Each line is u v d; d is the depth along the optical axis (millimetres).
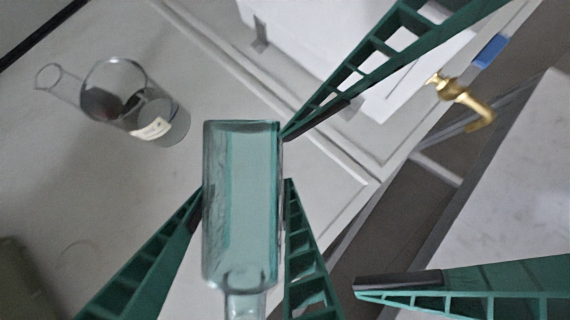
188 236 98
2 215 380
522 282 56
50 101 429
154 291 74
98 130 403
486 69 1299
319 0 244
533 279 55
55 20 473
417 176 1190
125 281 71
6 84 450
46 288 343
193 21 441
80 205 371
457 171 1177
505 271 61
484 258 410
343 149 353
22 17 433
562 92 470
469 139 1211
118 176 378
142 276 84
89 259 348
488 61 251
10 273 310
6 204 385
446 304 65
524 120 463
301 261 75
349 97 77
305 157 355
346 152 352
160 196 362
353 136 356
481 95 1264
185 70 417
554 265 56
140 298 68
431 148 1219
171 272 84
